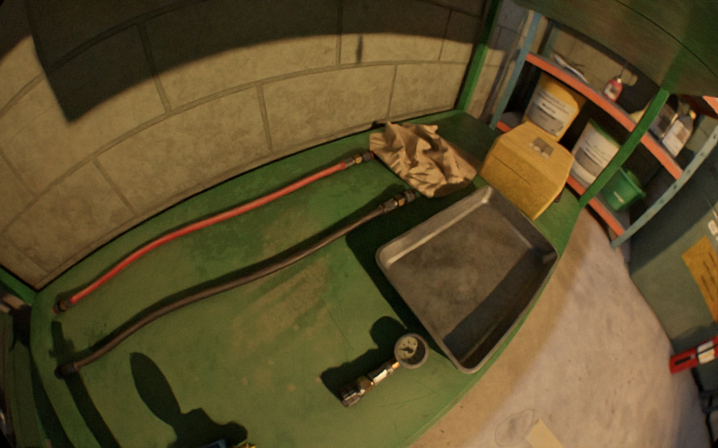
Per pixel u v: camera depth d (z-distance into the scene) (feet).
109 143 0.886
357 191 1.675
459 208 1.526
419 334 1.089
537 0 0.923
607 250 2.377
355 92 1.912
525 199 1.639
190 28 0.813
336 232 1.383
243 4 0.893
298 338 1.028
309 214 1.509
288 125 1.768
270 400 0.818
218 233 1.346
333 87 1.747
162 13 0.643
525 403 1.265
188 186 1.533
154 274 1.096
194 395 0.747
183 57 0.910
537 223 1.657
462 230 1.520
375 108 2.197
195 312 1.017
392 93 2.170
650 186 2.170
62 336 0.605
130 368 0.714
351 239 1.419
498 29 2.188
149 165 1.193
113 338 0.752
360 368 0.966
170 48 0.818
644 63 0.591
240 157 1.692
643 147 2.097
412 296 1.207
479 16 1.888
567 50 2.614
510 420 1.188
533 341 1.620
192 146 1.352
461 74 2.525
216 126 1.380
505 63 2.878
